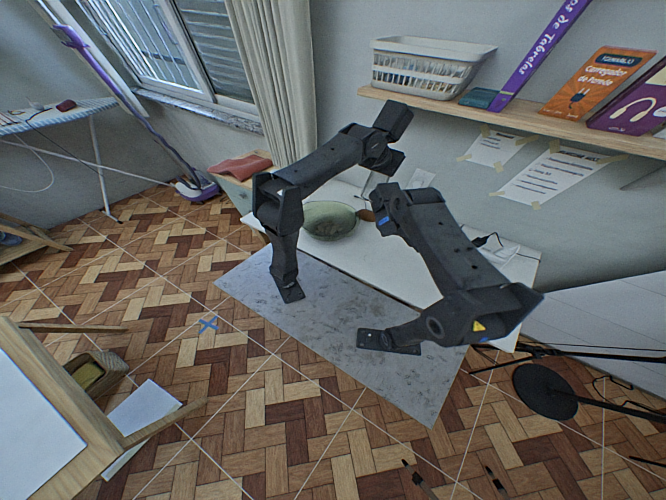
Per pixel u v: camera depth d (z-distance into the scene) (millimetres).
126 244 1613
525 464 925
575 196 592
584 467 925
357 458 920
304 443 944
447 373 528
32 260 1496
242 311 1314
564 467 923
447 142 645
